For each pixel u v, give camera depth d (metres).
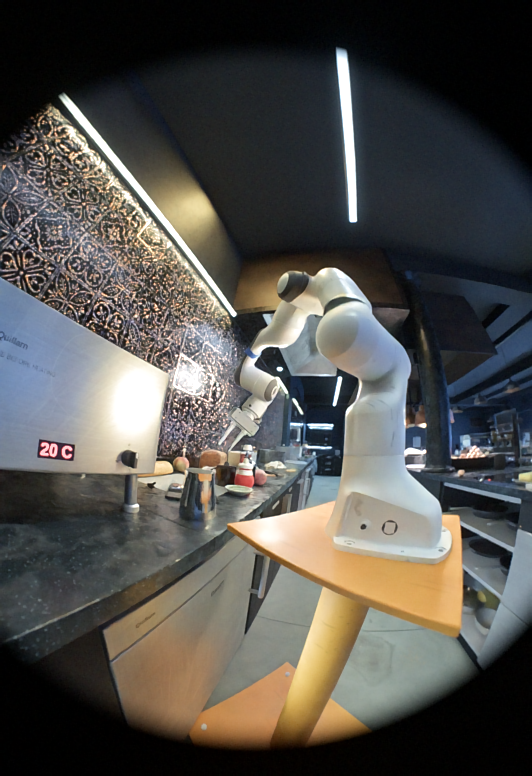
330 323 0.283
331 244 1.640
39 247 0.313
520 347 1.835
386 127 0.412
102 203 0.462
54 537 0.140
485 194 0.473
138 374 0.343
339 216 1.286
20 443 0.135
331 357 0.300
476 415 5.939
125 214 0.595
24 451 0.139
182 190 0.892
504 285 0.952
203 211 1.174
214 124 0.566
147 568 0.166
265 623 0.627
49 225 0.312
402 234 1.240
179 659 0.154
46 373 0.174
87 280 0.539
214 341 1.553
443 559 0.123
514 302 1.015
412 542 0.164
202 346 1.397
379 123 0.403
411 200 0.872
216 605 0.313
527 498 0.236
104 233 0.537
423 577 0.107
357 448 0.279
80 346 0.223
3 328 0.109
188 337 1.236
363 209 1.139
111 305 0.679
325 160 0.789
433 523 0.158
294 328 0.652
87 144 0.254
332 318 0.283
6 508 0.128
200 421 1.398
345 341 0.269
